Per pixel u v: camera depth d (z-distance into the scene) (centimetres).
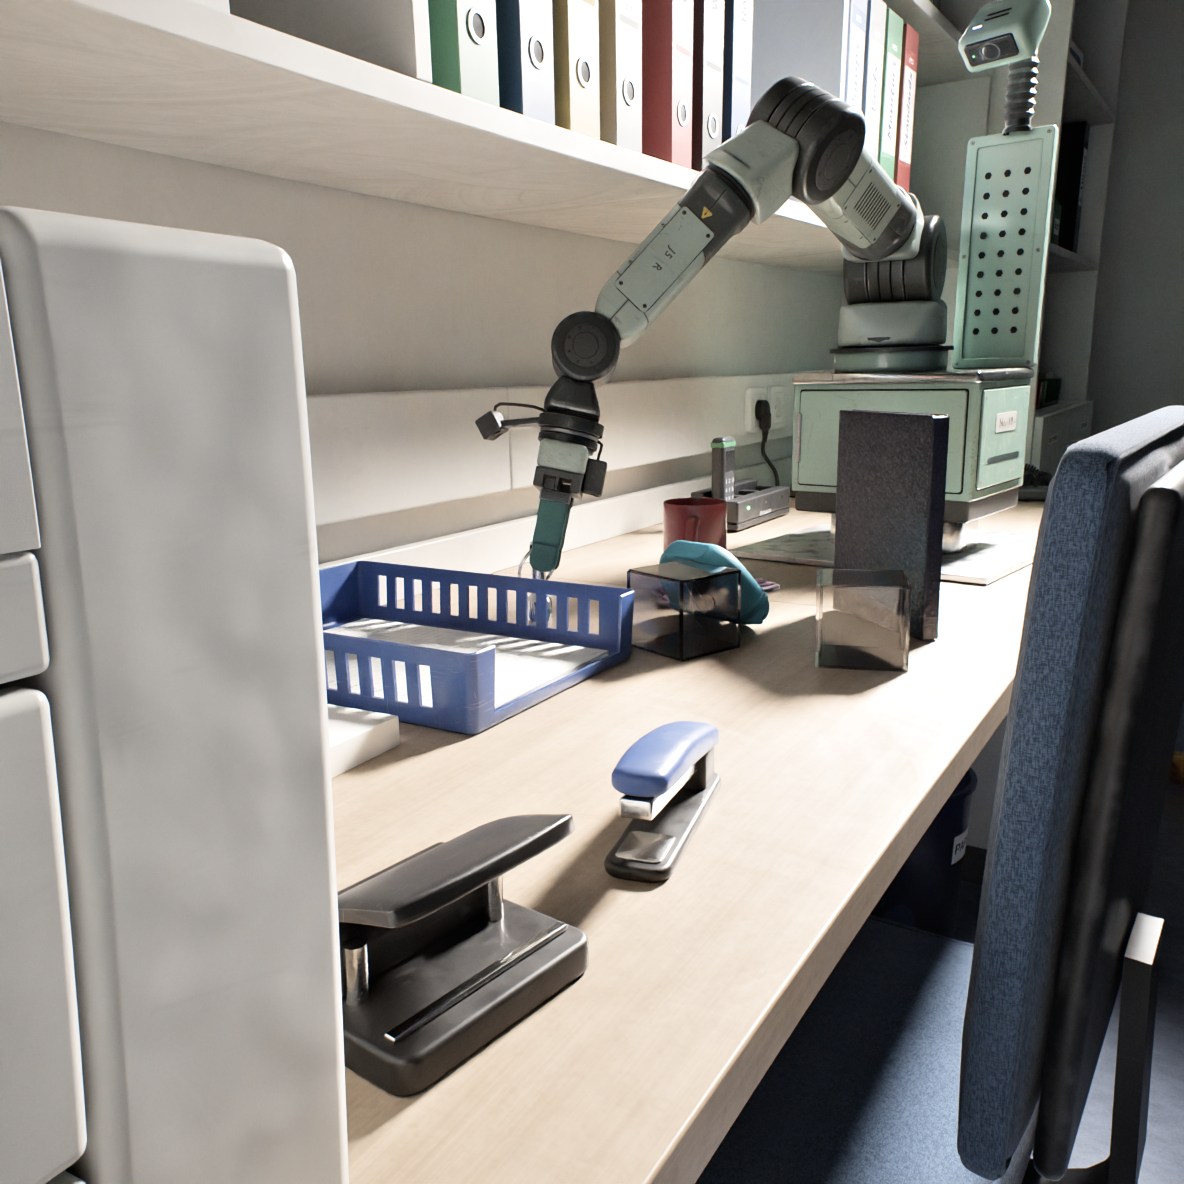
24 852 23.3
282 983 30.3
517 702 84.9
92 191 93.0
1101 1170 85.4
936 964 103.1
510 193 118.6
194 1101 28.1
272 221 109.1
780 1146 80.3
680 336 188.1
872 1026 93.8
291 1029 30.8
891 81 177.3
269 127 86.1
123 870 25.6
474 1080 42.9
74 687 24.2
